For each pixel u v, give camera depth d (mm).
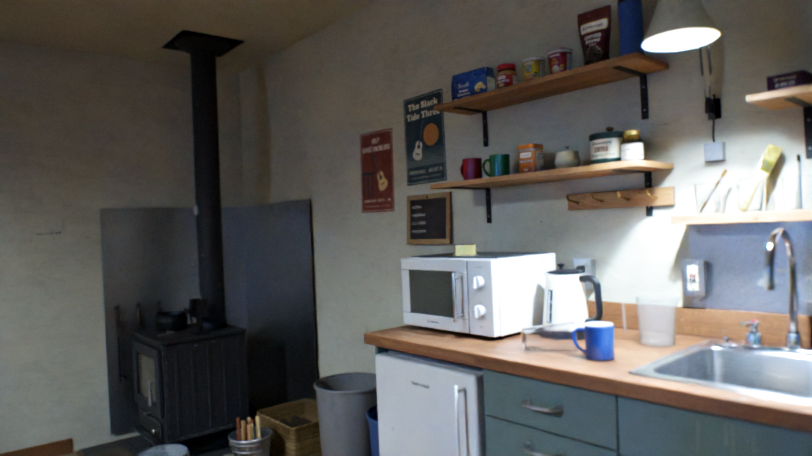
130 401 3690
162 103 3908
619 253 2037
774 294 1662
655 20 1357
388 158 2991
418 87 2804
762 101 1507
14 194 3329
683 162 1856
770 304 1670
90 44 3480
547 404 1567
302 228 3607
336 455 2814
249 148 4195
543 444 1580
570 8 2153
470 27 2536
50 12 2954
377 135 3054
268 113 3961
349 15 3216
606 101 2056
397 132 2933
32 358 3363
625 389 1360
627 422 1390
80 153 3567
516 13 2344
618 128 2024
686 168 1849
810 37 1573
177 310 3908
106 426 3616
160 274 3841
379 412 2116
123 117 3740
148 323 3780
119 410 3644
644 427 1357
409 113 2857
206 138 3521
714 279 1790
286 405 3526
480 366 1709
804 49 1585
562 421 1532
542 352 1702
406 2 2851
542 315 2055
